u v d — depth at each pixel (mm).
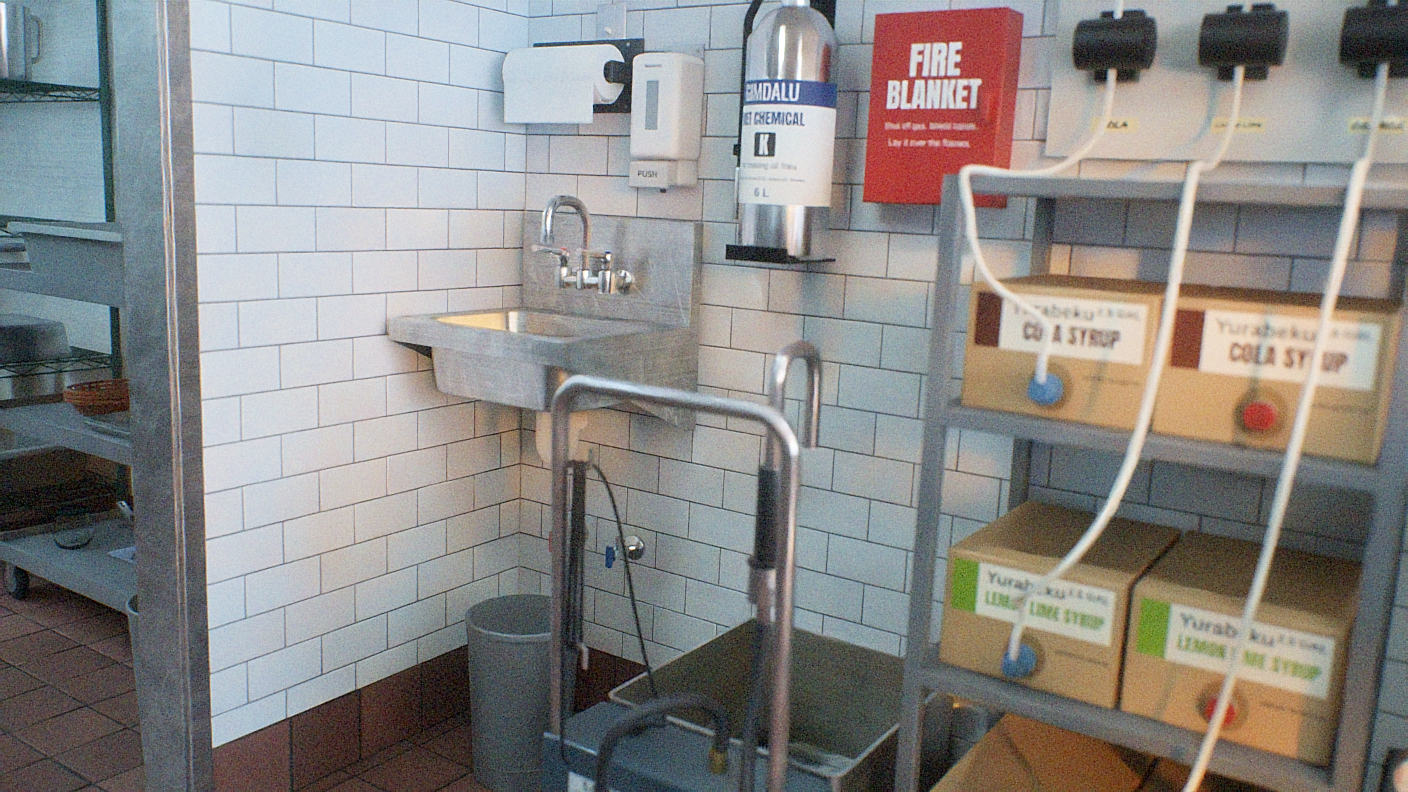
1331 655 1298
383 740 2269
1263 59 1517
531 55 2195
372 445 2145
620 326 2169
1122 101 1684
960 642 1549
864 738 2060
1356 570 1519
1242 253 1640
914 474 1969
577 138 2301
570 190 2327
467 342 1990
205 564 1872
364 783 2147
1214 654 1369
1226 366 1324
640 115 2089
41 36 3180
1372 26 1432
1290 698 1327
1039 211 1748
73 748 2231
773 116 1855
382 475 2176
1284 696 1331
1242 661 1352
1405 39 1415
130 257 1813
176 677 1883
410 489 2240
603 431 2353
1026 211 1809
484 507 2423
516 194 2375
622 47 2197
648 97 2074
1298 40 1547
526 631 2276
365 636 2193
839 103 1967
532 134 2370
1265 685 1341
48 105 3435
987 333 1476
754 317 2115
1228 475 1684
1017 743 1763
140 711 2142
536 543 2498
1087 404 1415
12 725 2306
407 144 2119
